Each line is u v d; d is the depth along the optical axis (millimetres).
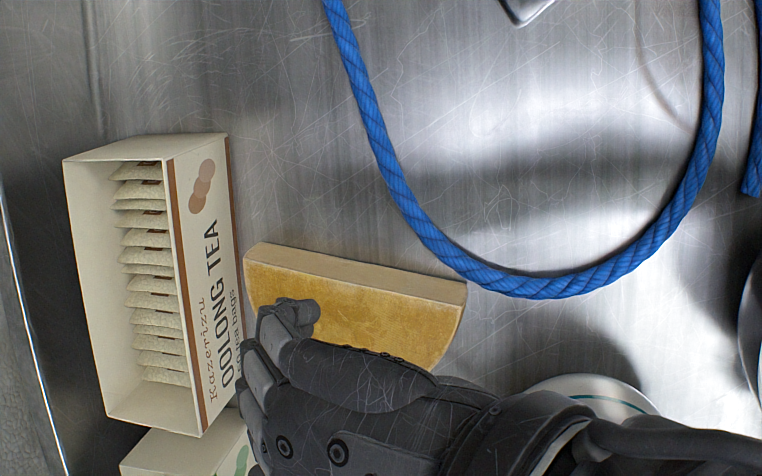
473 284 342
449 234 338
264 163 354
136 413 345
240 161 358
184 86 355
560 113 306
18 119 301
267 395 199
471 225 333
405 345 329
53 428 326
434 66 316
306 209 355
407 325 325
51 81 327
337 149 341
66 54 340
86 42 358
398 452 166
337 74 330
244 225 368
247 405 226
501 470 135
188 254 311
